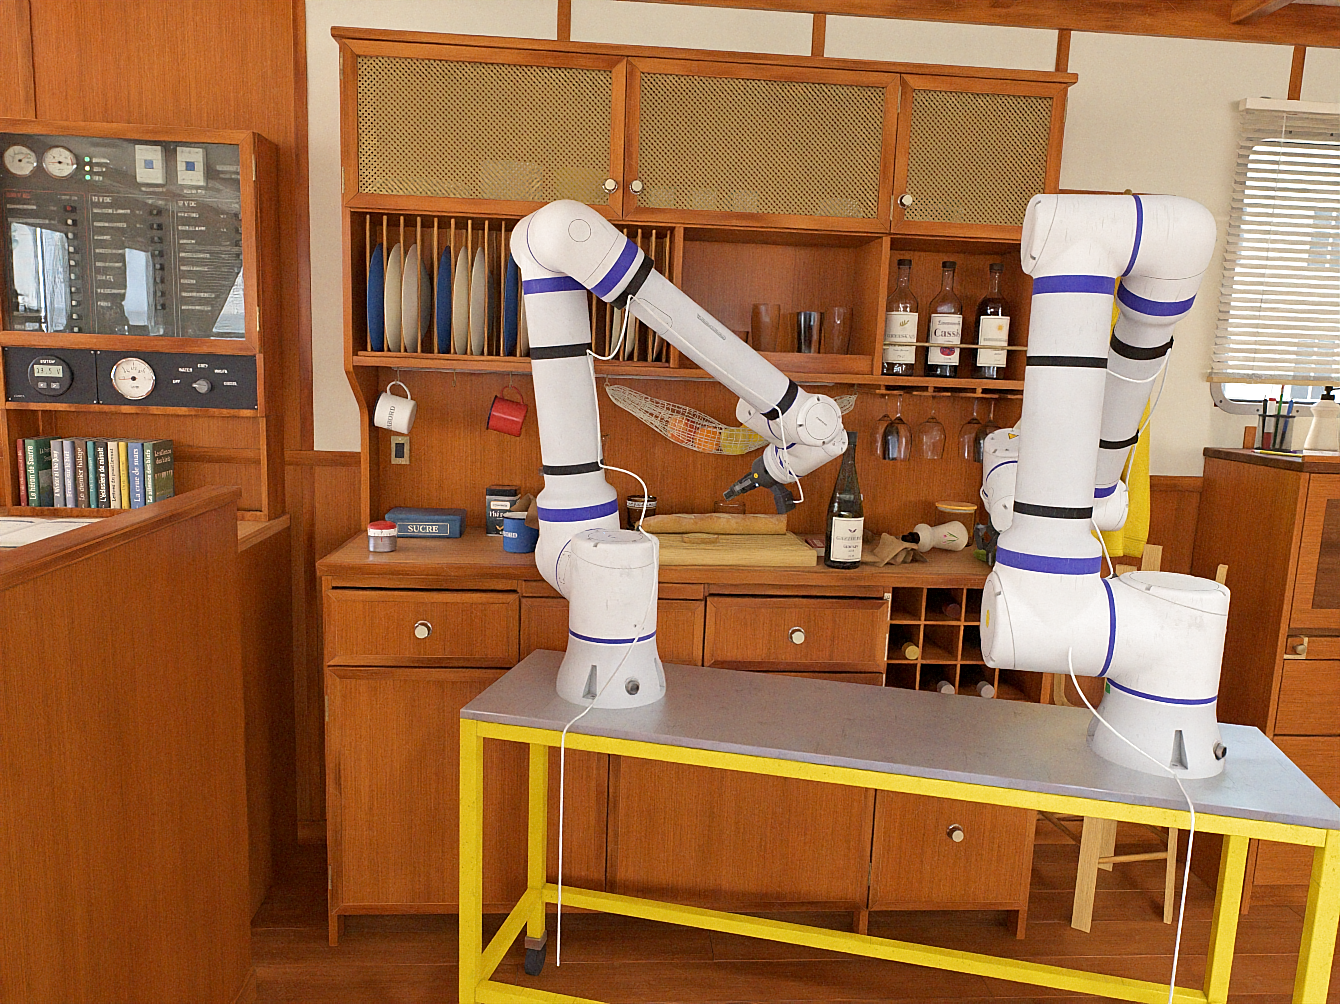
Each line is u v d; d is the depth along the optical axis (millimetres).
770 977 2051
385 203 2031
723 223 2089
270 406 2250
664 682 1710
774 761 1491
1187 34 2356
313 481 2383
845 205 2109
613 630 1631
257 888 2218
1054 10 2324
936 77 2074
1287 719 2287
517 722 1580
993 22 2318
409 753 2027
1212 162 2429
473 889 1644
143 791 1435
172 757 1531
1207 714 1450
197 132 2092
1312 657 2268
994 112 2102
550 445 1780
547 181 2055
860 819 2127
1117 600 1457
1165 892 2303
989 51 2347
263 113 2248
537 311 1728
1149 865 2583
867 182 2105
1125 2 2333
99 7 2187
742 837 2113
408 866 2066
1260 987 2080
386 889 2071
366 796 2035
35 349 2162
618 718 1588
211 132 2094
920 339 2419
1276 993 2063
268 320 2221
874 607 2051
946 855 2156
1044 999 2013
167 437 2346
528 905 1931
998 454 1887
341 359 2347
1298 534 2215
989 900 2181
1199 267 1409
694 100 2052
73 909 1248
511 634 2002
